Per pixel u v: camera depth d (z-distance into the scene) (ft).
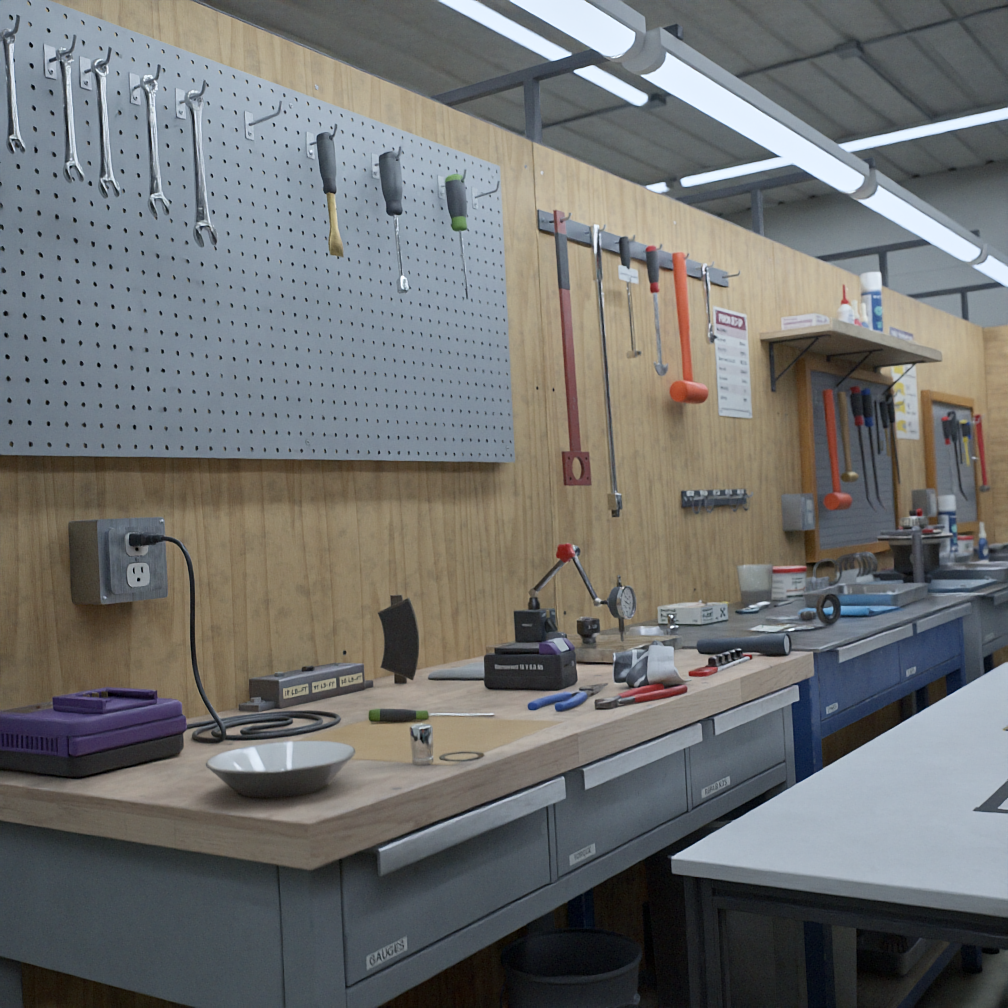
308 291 6.092
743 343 10.764
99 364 5.041
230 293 5.657
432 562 6.934
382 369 6.537
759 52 18.294
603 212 8.797
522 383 7.801
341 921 3.615
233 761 3.926
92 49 5.085
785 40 17.982
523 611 7.126
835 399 12.494
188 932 3.806
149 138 5.176
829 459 12.254
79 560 4.923
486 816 4.052
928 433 15.308
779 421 11.391
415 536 6.818
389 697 5.739
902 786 5.798
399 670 6.194
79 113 5.015
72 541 4.946
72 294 4.943
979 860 4.570
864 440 13.198
